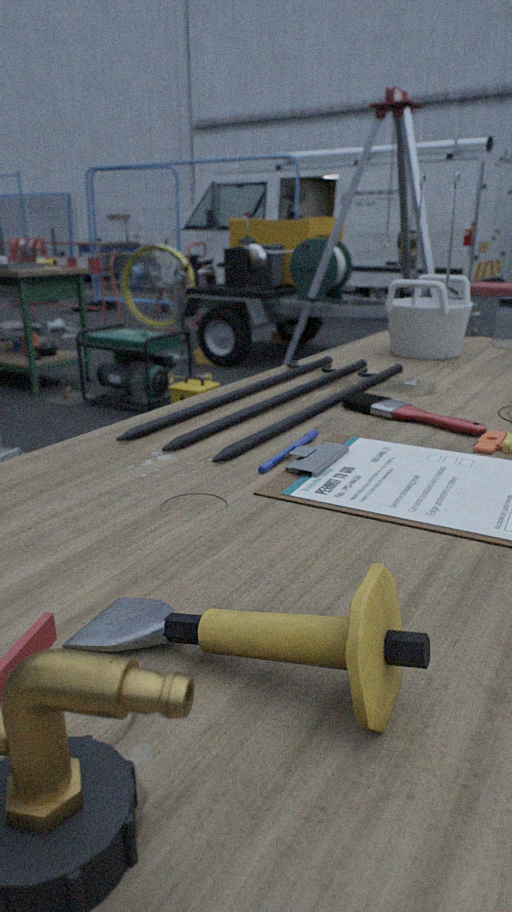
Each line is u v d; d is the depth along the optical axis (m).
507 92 9.759
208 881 0.263
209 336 5.612
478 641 0.415
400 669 0.366
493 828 0.286
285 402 0.995
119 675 0.231
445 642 0.414
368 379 1.075
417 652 0.328
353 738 0.336
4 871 0.239
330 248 3.560
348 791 0.304
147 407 4.306
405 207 3.662
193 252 10.166
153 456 0.757
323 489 0.648
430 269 3.286
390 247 8.418
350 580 0.487
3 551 0.533
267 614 0.373
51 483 0.677
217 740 0.335
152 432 0.843
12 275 4.312
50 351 4.898
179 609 0.450
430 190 8.038
